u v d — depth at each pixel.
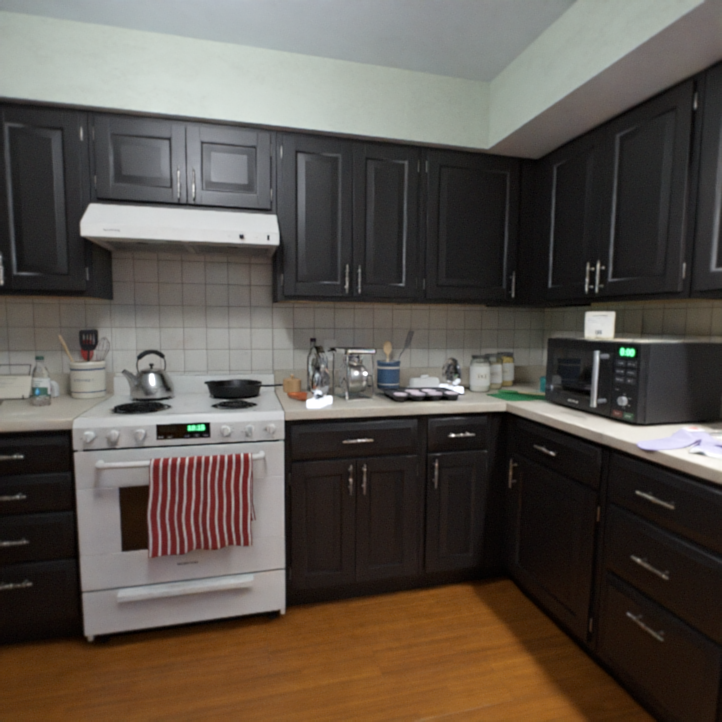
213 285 2.377
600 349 1.796
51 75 1.814
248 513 1.802
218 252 2.325
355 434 1.994
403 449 2.061
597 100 1.778
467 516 2.175
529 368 2.861
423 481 2.117
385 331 2.628
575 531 1.732
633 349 1.642
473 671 1.714
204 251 2.295
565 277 2.201
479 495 2.174
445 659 1.775
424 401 2.147
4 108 1.814
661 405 1.655
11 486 1.688
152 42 1.889
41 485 1.712
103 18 1.797
